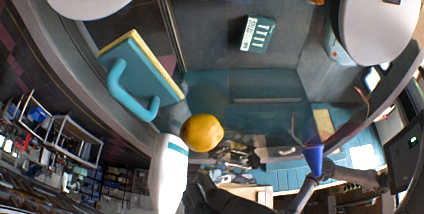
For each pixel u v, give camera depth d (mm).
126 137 371
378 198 1091
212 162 534
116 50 131
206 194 147
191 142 222
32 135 1406
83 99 228
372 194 1250
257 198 1234
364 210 1303
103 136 3029
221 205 131
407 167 264
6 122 1250
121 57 139
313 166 382
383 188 410
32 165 3104
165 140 318
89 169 5507
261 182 1316
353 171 567
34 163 3268
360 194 1528
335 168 620
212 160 511
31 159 3013
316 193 2957
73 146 3335
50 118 1994
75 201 4979
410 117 356
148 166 5382
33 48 845
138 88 182
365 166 1211
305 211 3312
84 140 2888
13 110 1563
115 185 5198
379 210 973
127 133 347
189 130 217
